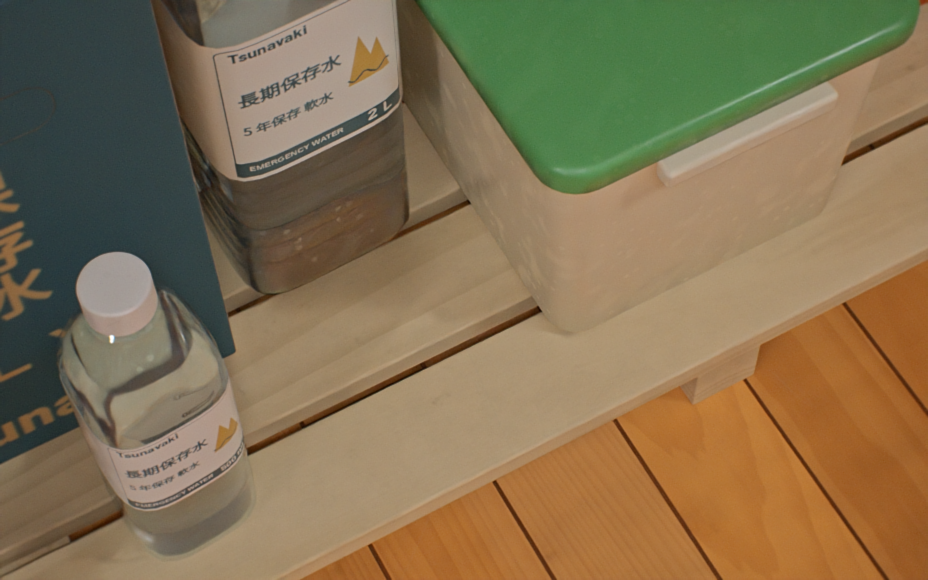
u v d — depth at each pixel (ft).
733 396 3.452
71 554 3.135
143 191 2.833
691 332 3.326
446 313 3.357
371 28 2.909
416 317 3.355
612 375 3.285
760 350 3.501
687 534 3.315
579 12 2.957
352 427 3.245
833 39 2.918
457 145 3.345
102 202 2.801
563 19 2.950
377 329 3.344
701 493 3.354
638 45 2.920
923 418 3.421
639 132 2.835
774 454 3.390
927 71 3.609
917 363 3.479
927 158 3.506
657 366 3.293
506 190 3.173
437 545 3.314
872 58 2.954
